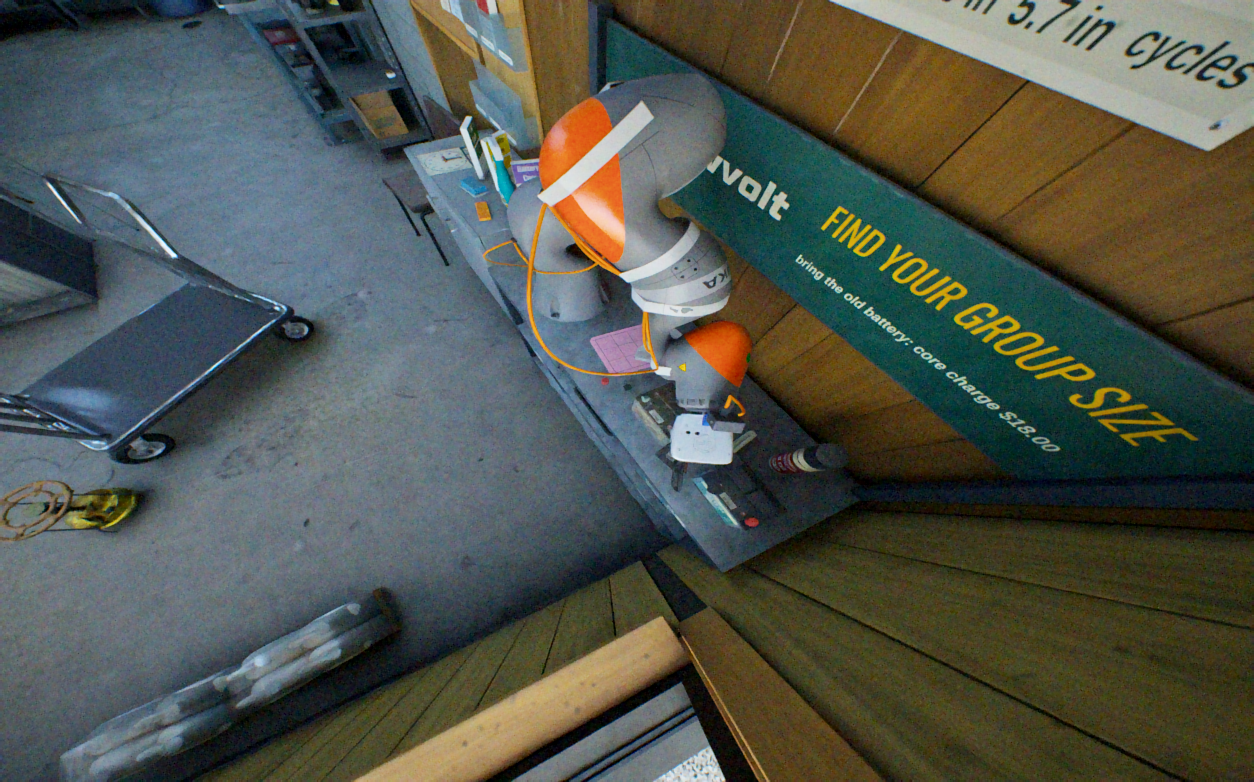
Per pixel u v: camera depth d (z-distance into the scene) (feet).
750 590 2.462
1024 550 1.632
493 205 4.421
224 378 6.361
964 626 1.360
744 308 2.787
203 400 6.163
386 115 8.587
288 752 3.398
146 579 4.924
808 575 2.302
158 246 7.851
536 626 3.888
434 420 6.014
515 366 6.501
